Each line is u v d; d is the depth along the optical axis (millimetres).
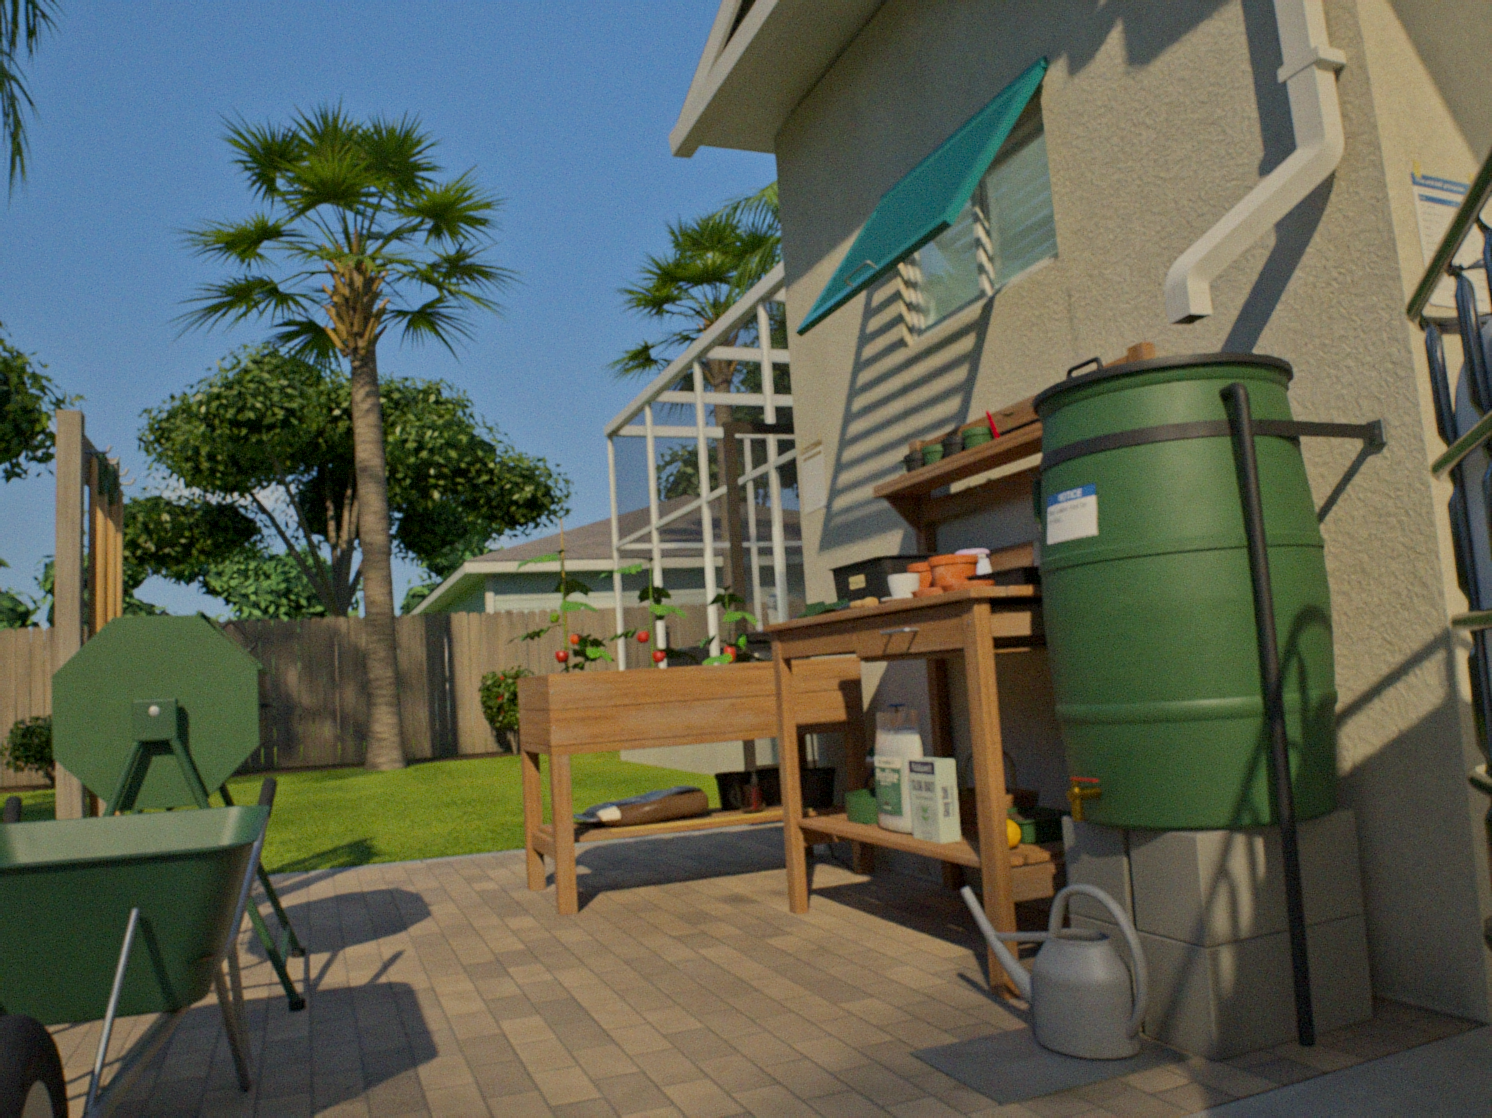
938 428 3827
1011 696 3459
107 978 1568
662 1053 2243
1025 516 3375
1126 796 2119
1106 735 2147
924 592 2839
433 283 12190
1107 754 2148
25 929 1518
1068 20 3119
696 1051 2243
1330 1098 1755
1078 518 2203
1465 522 1470
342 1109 2011
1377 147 2216
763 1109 1910
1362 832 2286
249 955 3335
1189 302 2302
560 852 3737
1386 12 2275
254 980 3020
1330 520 2354
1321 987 2071
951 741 3786
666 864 4655
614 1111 1942
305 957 3277
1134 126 2885
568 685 3818
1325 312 2351
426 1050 2341
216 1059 2333
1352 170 2274
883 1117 1839
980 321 3576
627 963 3009
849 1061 2125
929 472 3511
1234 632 2031
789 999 2572
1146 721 2081
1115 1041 2008
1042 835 2745
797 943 3118
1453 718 2093
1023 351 3366
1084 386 2217
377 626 12204
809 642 3386
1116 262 2968
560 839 3743
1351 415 2298
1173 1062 1978
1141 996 1989
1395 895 2212
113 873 1550
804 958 2944
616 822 4016
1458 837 2083
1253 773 2022
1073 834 2340
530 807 4249
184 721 2732
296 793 9469
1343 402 2316
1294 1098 1770
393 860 5178
